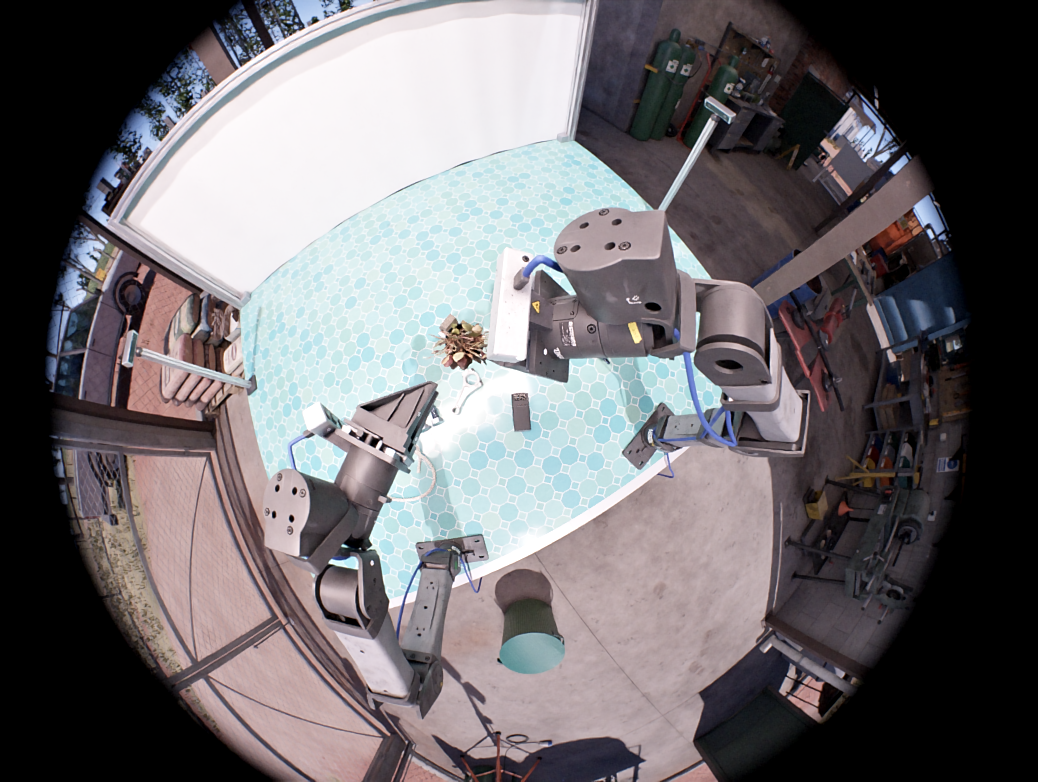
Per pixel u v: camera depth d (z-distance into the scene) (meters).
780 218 1.846
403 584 0.579
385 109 0.515
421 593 0.391
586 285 0.150
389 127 0.586
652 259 0.116
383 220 0.821
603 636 1.117
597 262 0.134
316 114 0.399
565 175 0.863
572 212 0.817
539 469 0.650
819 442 1.321
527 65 0.530
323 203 0.705
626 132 2.013
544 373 0.243
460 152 0.829
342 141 0.537
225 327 1.241
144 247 0.234
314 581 0.174
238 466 1.319
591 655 1.083
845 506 0.930
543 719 0.924
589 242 0.143
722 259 1.646
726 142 1.814
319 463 0.647
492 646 1.115
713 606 1.111
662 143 1.999
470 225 0.804
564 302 0.230
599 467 0.649
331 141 0.512
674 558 1.219
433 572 0.443
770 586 1.090
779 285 0.552
